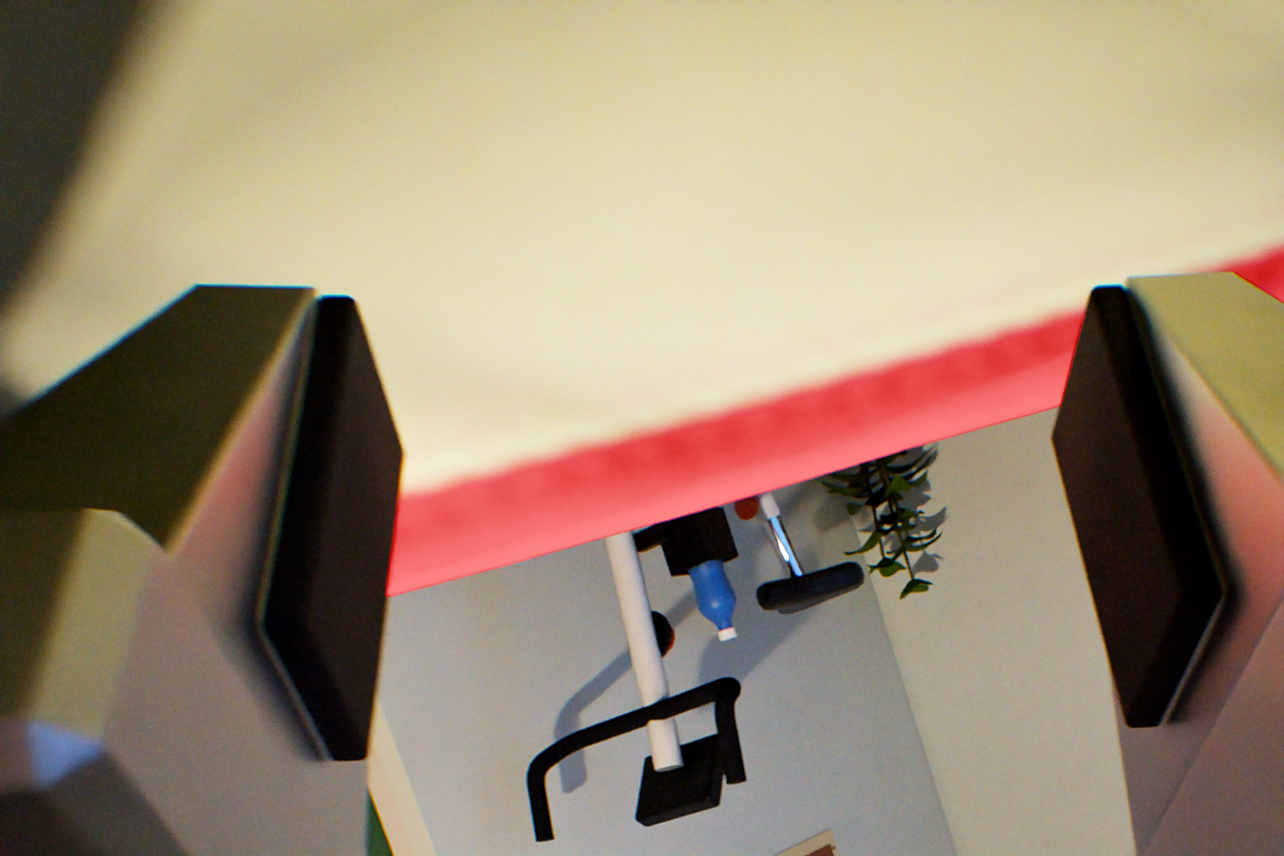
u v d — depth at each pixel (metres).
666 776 2.044
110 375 0.059
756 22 0.135
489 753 2.142
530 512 0.131
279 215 0.125
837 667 3.192
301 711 0.061
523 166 0.130
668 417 0.135
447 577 0.131
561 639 2.352
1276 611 0.052
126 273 0.122
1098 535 0.071
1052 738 3.297
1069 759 3.289
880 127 0.139
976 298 0.142
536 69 0.130
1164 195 0.146
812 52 0.137
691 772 2.008
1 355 0.119
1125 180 0.145
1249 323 0.066
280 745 0.058
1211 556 0.060
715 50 0.134
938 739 3.471
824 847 2.960
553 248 0.131
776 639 2.978
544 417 0.131
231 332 0.063
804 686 3.040
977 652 3.342
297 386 0.063
